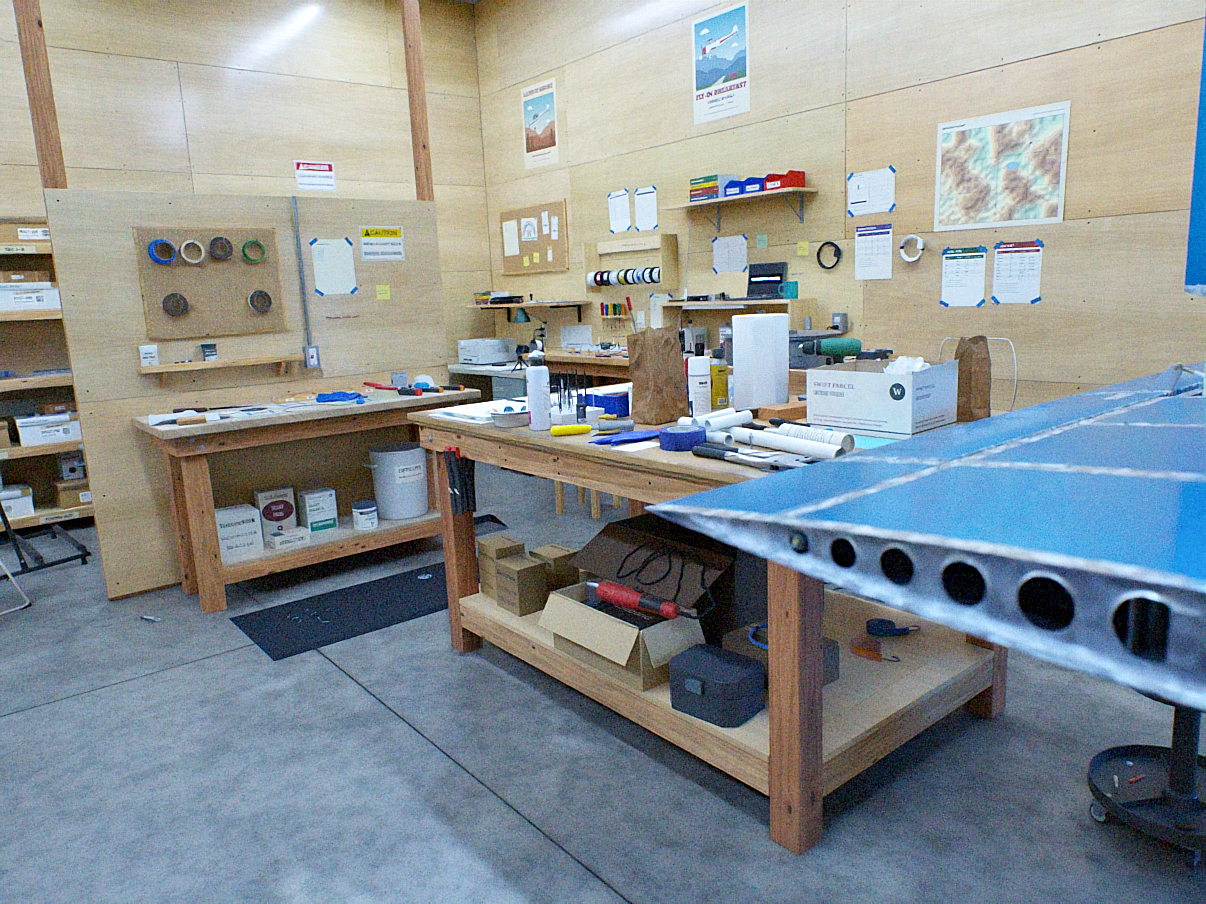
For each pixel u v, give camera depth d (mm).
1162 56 3344
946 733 2455
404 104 6707
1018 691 2681
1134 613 627
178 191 5758
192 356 3997
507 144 6906
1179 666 602
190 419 3532
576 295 6493
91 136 5407
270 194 6139
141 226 3789
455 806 2213
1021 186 3828
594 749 2456
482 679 2937
